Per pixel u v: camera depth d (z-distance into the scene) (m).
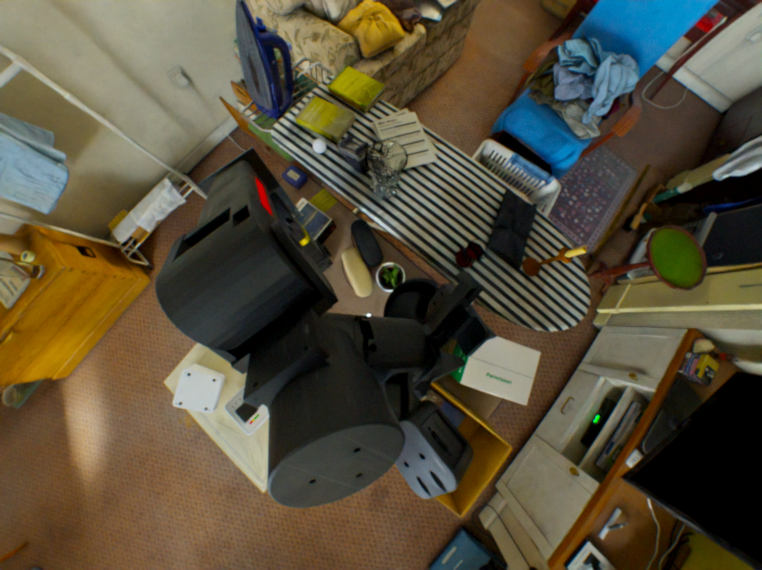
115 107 1.025
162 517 1.173
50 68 0.785
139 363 1.323
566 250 0.505
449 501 0.479
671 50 1.653
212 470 1.225
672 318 0.971
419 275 0.694
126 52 0.928
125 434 1.249
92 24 0.796
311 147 0.706
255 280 0.100
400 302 0.667
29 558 1.110
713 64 1.550
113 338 1.347
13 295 0.891
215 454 1.241
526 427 1.276
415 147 0.692
